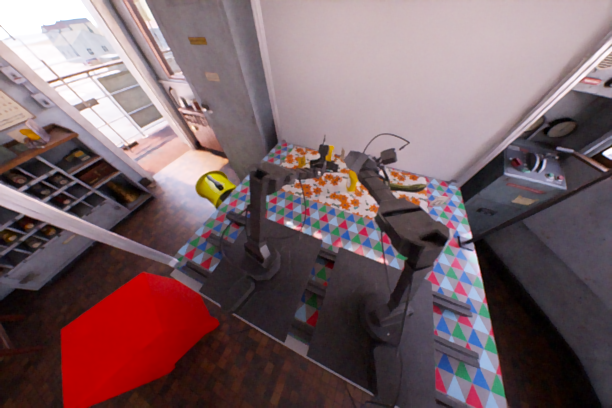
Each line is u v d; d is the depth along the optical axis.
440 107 0.710
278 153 1.161
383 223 0.306
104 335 0.705
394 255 0.692
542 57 0.489
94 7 1.295
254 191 0.382
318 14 0.631
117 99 2.461
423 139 0.843
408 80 0.683
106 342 0.689
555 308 1.048
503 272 1.328
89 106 2.138
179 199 1.956
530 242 1.152
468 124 0.715
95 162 1.492
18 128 1.139
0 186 0.269
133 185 1.931
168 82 1.831
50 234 1.271
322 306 0.542
